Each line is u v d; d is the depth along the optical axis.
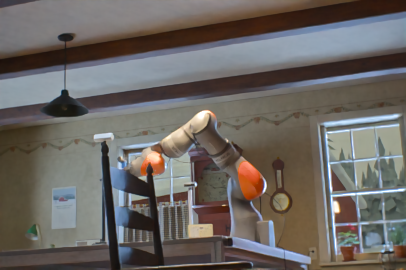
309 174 6.800
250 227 3.683
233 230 3.724
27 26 5.166
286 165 6.895
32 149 7.886
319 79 6.214
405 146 6.655
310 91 6.997
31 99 6.939
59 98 5.154
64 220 7.534
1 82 6.395
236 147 6.836
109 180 2.357
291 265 4.100
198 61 6.040
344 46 5.816
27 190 7.778
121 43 5.465
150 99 6.683
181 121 7.374
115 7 4.896
